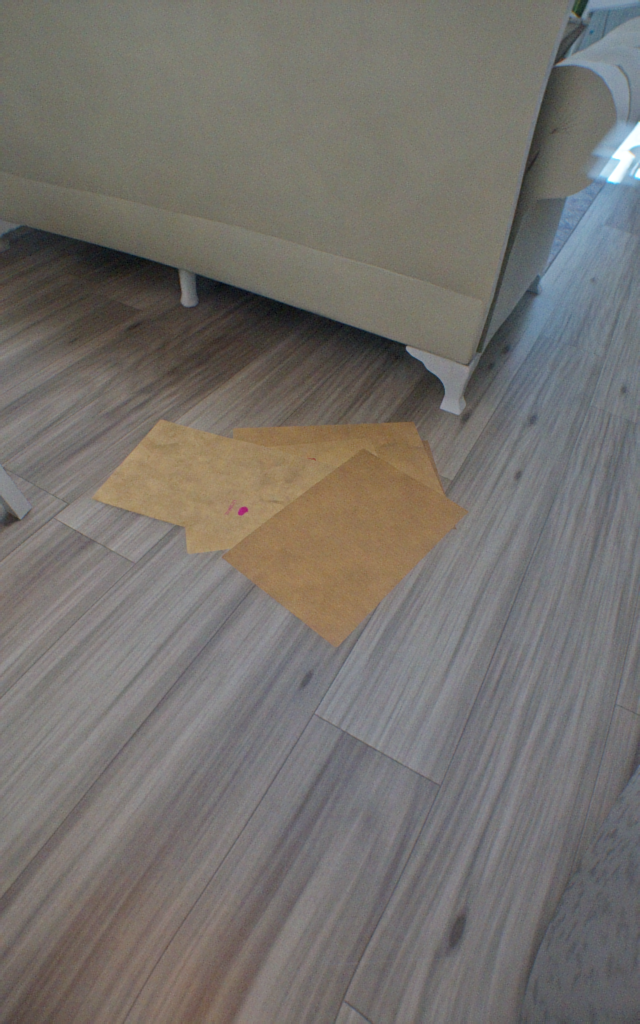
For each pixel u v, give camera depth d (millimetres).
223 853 654
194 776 713
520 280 1338
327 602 908
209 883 629
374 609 907
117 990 553
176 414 1213
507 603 934
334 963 581
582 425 1293
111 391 1253
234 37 952
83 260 1712
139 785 700
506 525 1056
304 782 719
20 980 557
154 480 1070
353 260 1180
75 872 621
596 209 2523
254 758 735
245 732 757
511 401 1337
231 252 1314
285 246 1236
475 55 800
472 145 895
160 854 646
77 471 1073
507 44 775
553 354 1506
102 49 1099
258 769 726
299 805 699
